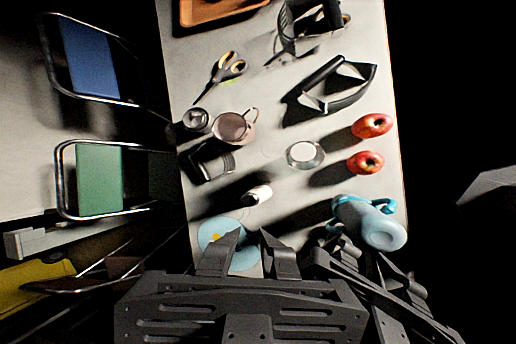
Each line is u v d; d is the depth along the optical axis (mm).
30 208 797
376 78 335
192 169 491
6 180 732
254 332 82
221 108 447
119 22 952
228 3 417
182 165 501
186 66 473
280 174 409
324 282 113
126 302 86
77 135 986
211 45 444
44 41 569
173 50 483
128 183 1233
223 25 429
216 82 433
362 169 302
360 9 335
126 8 865
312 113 377
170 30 482
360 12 335
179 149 501
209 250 128
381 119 290
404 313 120
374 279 185
